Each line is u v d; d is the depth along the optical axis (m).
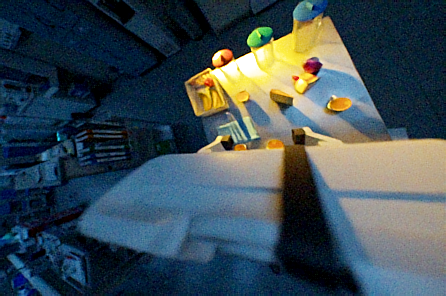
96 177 3.079
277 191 0.058
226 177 0.071
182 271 1.909
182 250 0.052
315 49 0.521
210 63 1.745
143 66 2.091
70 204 3.728
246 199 0.058
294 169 0.057
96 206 0.066
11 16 1.196
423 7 0.955
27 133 3.760
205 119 0.745
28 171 1.539
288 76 0.562
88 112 3.304
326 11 1.205
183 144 1.931
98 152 1.198
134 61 1.959
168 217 0.052
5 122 2.952
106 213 0.060
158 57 2.153
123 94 2.632
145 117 2.321
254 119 0.623
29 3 1.131
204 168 0.084
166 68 2.106
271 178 0.063
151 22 1.521
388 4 1.032
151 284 2.197
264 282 1.411
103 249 1.832
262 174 0.067
